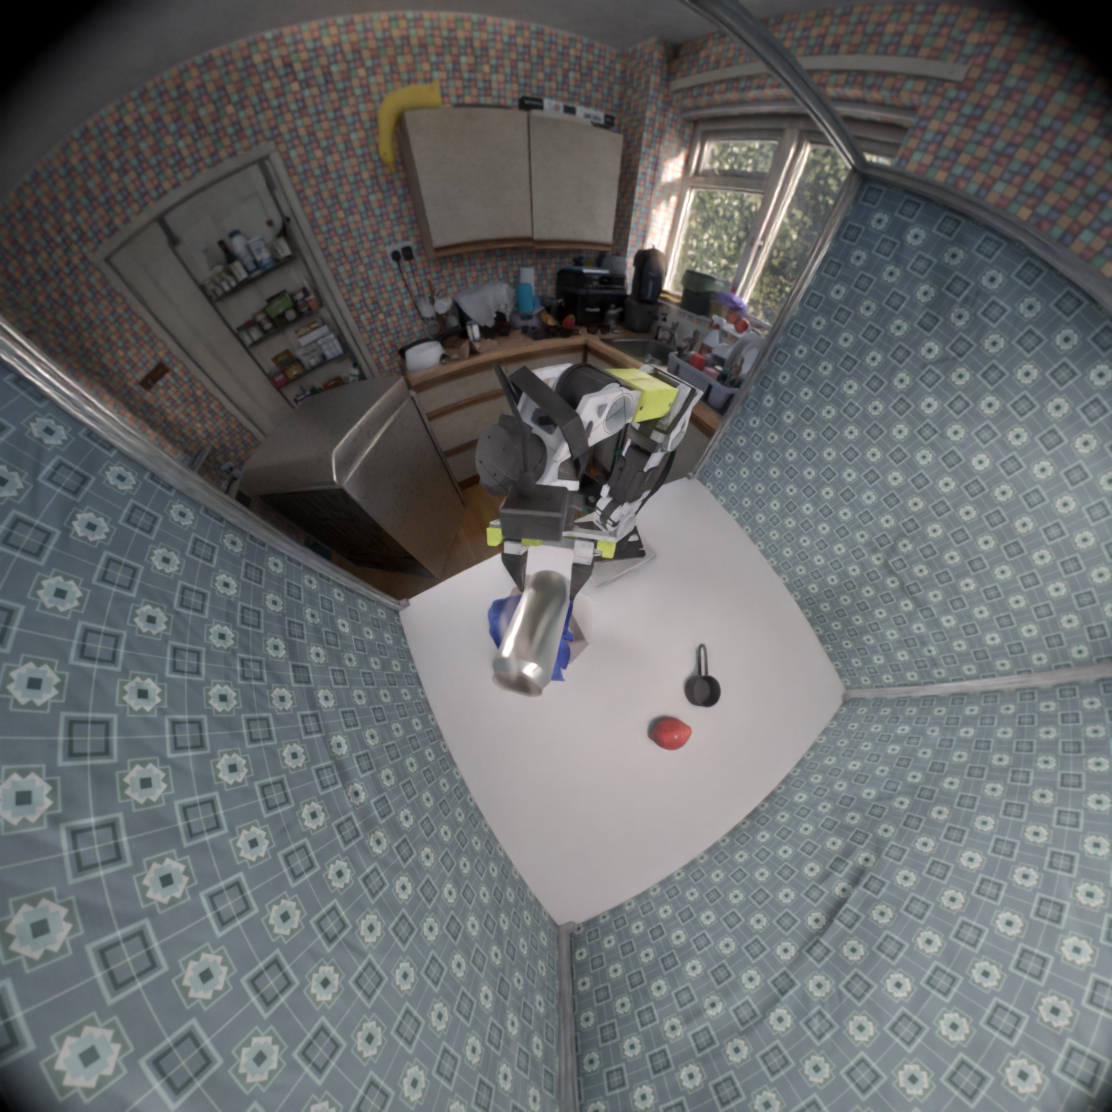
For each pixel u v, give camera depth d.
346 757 0.221
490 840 0.372
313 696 0.222
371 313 0.751
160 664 0.072
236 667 0.140
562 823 0.412
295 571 0.270
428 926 0.146
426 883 0.193
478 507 1.662
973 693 0.167
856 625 0.432
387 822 0.214
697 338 0.953
